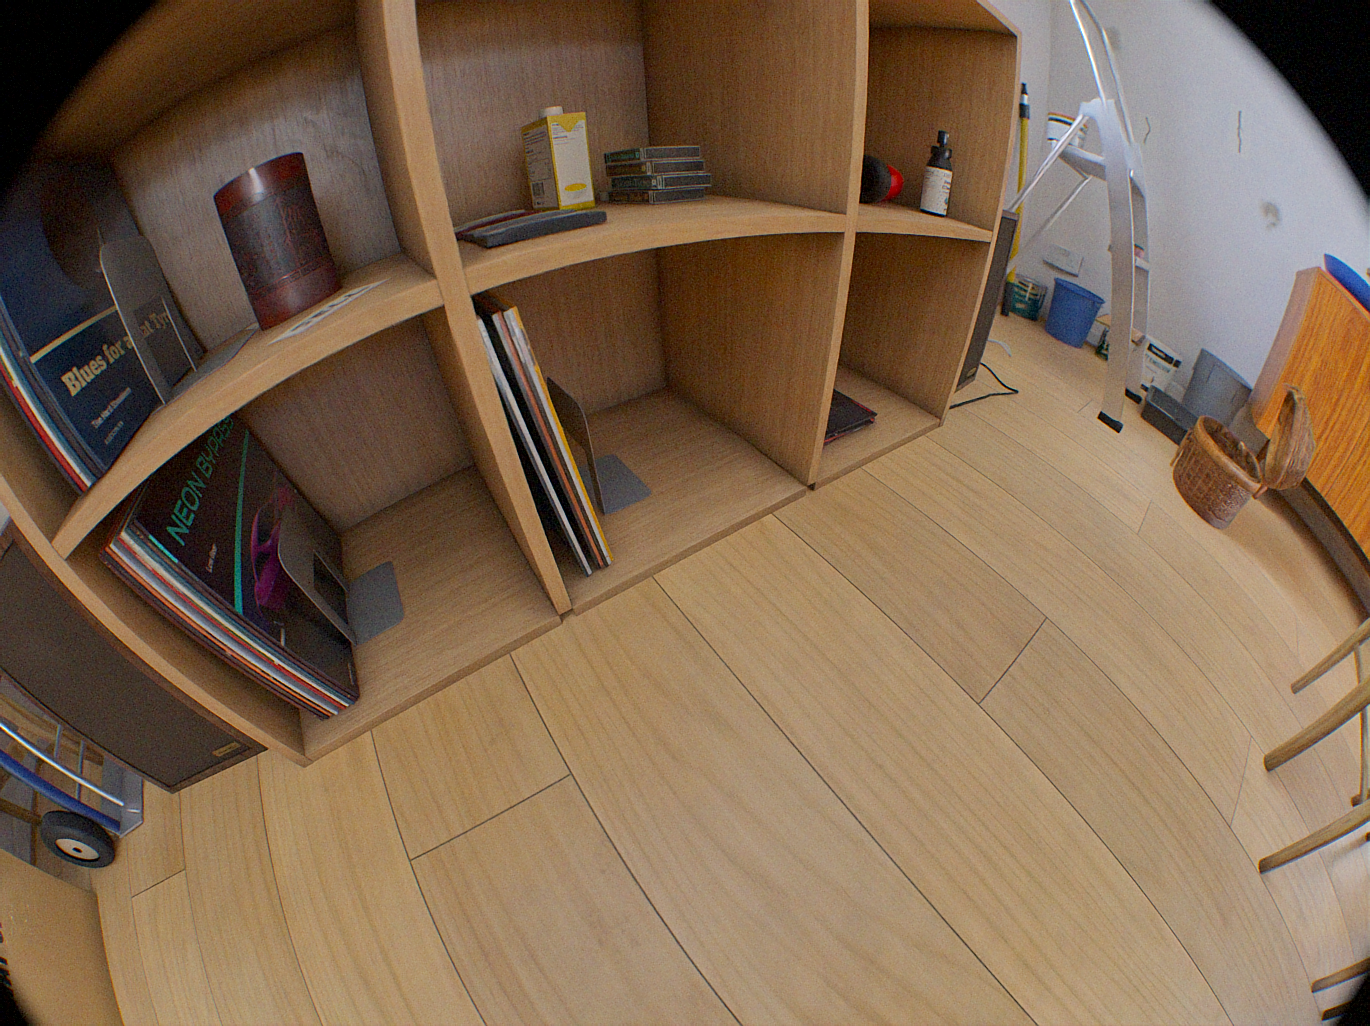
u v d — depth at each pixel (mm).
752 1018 266
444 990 273
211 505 295
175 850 298
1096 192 825
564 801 393
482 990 278
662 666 481
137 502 197
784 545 581
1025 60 546
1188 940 197
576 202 398
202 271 261
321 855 340
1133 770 347
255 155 212
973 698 433
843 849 354
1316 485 411
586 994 282
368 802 383
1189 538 571
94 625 187
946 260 558
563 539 534
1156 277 827
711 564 566
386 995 260
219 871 300
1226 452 629
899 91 403
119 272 111
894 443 696
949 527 594
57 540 113
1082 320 1082
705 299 596
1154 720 377
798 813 378
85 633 182
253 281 227
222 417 183
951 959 275
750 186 409
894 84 398
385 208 370
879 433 712
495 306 300
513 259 241
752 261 482
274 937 270
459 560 566
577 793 398
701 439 706
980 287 538
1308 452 296
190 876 284
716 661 482
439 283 225
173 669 234
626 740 431
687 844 366
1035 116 752
